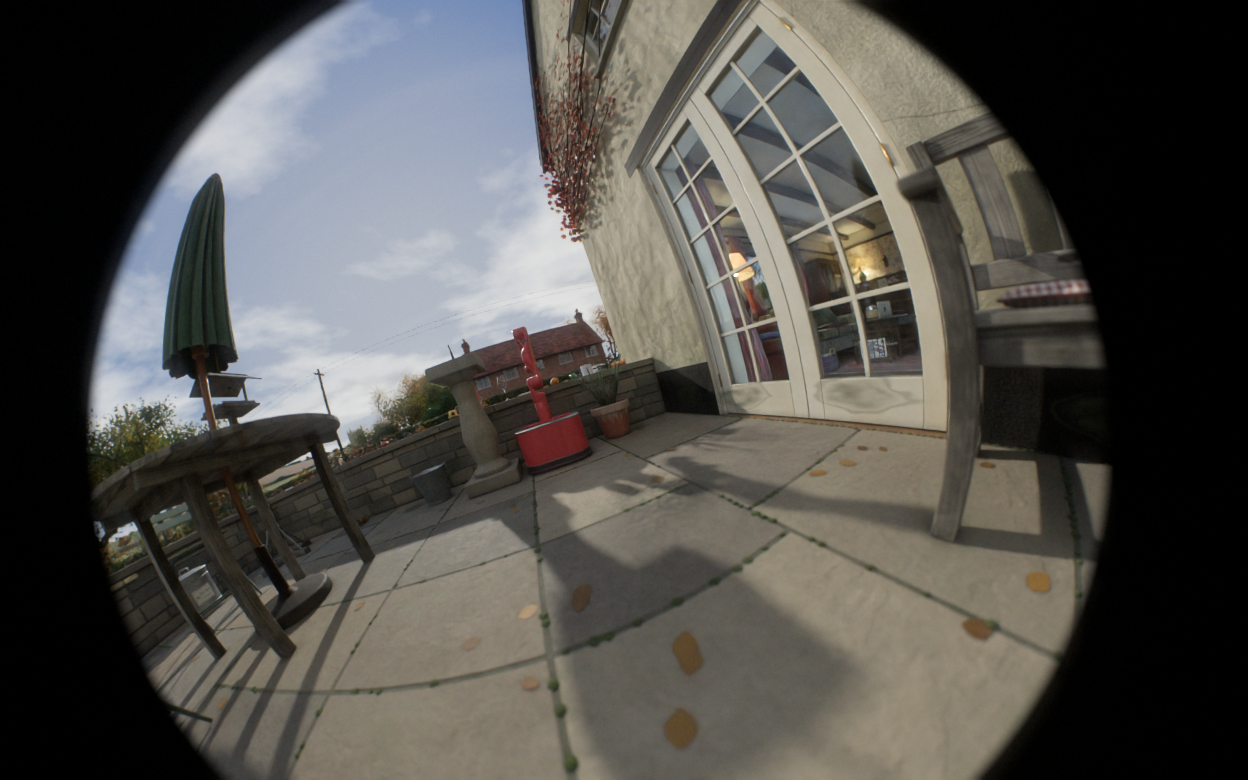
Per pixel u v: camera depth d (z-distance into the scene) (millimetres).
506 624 503
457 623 524
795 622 311
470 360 1494
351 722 226
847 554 379
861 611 262
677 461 1200
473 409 1629
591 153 1726
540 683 343
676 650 351
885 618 226
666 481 1029
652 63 662
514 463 1798
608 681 328
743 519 634
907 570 267
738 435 1265
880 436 699
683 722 230
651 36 507
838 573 352
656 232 1577
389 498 1952
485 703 308
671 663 331
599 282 2870
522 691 330
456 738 238
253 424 405
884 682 151
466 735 245
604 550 709
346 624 530
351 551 1161
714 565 518
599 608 500
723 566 505
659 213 1472
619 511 909
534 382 1772
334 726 204
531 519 1049
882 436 693
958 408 214
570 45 916
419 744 217
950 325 192
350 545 1270
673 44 488
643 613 455
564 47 977
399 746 205
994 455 291
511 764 202
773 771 128
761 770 135
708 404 1862
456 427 2052
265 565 553
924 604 198
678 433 1657
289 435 661
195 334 304
